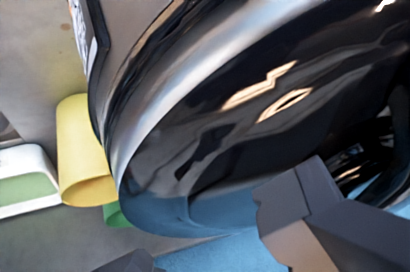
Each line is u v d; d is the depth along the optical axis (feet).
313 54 0.376
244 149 0.490
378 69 0.414
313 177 0.226
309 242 0.213
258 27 0.352
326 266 0.221
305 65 0.386
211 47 0.377
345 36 0.366
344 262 0.200
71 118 1.421
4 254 1.825
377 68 0.412
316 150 0.570
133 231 1.896
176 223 0.711
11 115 1.481
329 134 0.531
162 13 0.425
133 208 0.600
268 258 1.931
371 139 0.588
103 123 0.555
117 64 0.485
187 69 0.392
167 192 0.565
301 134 0.503
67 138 1.386
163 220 0.679
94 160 1.323
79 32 0.637
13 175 1.568
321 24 0.347
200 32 0.389
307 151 0.562
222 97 0.399
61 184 1.331
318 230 0.195
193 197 0.587
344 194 0.676
